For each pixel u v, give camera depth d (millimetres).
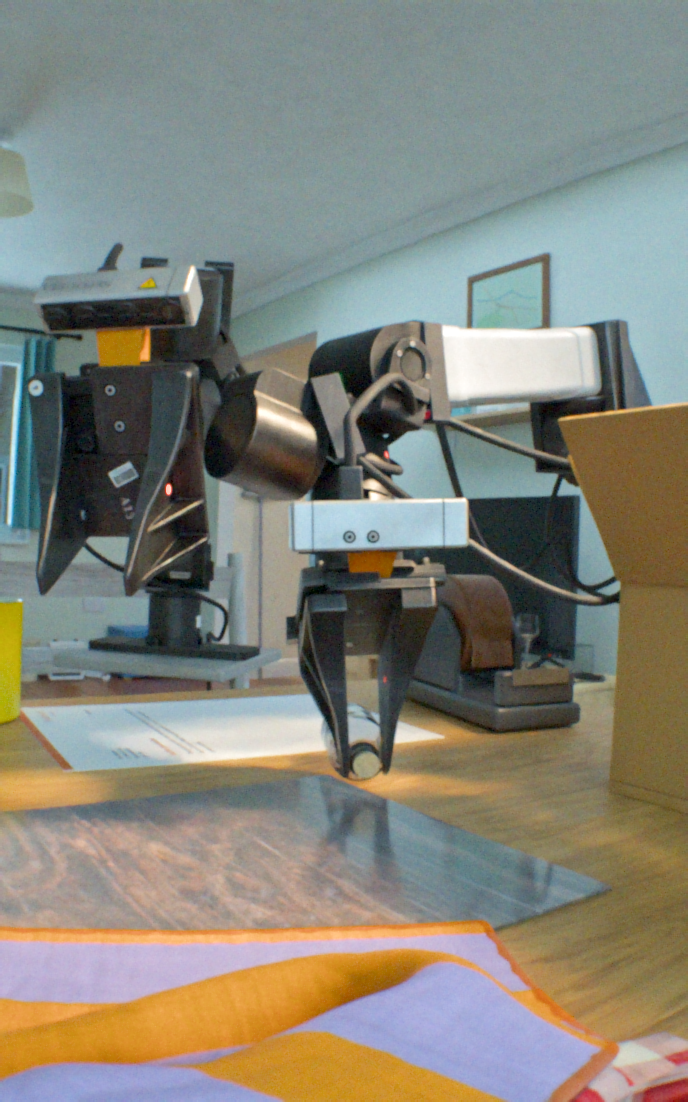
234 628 1324
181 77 2603
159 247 4326
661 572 493
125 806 458
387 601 489
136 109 2819
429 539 442
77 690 4877
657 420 440
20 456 5216
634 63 2389
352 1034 158
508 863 394
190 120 2917
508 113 2800
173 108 2821
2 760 539
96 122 2907
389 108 2812
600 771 578
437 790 527
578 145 3005
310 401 523
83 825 420
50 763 543
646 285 2898
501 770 580
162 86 2660
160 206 3757
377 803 489
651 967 287
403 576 485
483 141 3032
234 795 493
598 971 286
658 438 446
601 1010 257
